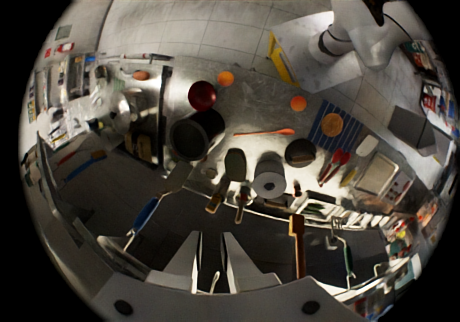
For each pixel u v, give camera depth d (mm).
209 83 459
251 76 460
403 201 860
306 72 529
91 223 282
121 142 722
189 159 465
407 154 1069
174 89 528
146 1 834
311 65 508
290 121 506
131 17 953
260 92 480
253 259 462
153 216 495
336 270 400
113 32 1056
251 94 489
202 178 718
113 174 567
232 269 53
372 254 442
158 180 686
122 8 823
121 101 440
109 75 538
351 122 447
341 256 482
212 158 647
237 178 635
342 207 635
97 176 491
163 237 432
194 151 457
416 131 545
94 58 1109
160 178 704
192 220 558
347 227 672
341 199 624
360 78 964
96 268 141
